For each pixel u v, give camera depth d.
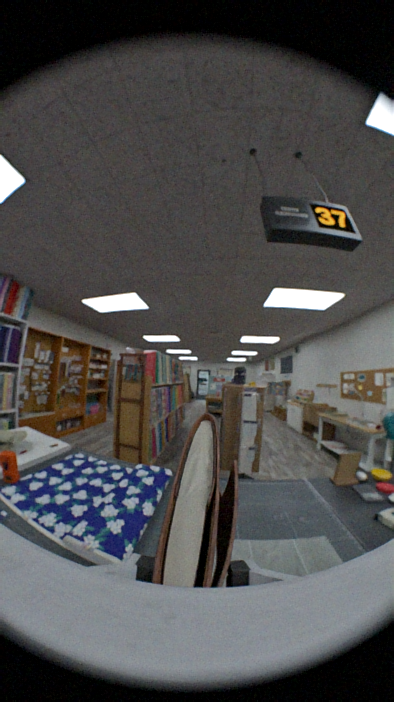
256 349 6.428
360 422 1.968
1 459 0.476
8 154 0.370
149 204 0.971
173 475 0.830
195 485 0.098
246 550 0.358
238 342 5.400
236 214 1.024
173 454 2.778
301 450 2.793
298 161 0.545
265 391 7.824
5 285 1.580
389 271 1.127
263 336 4.438
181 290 2.290
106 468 0.816
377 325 1.920
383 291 1.482
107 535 0.355
